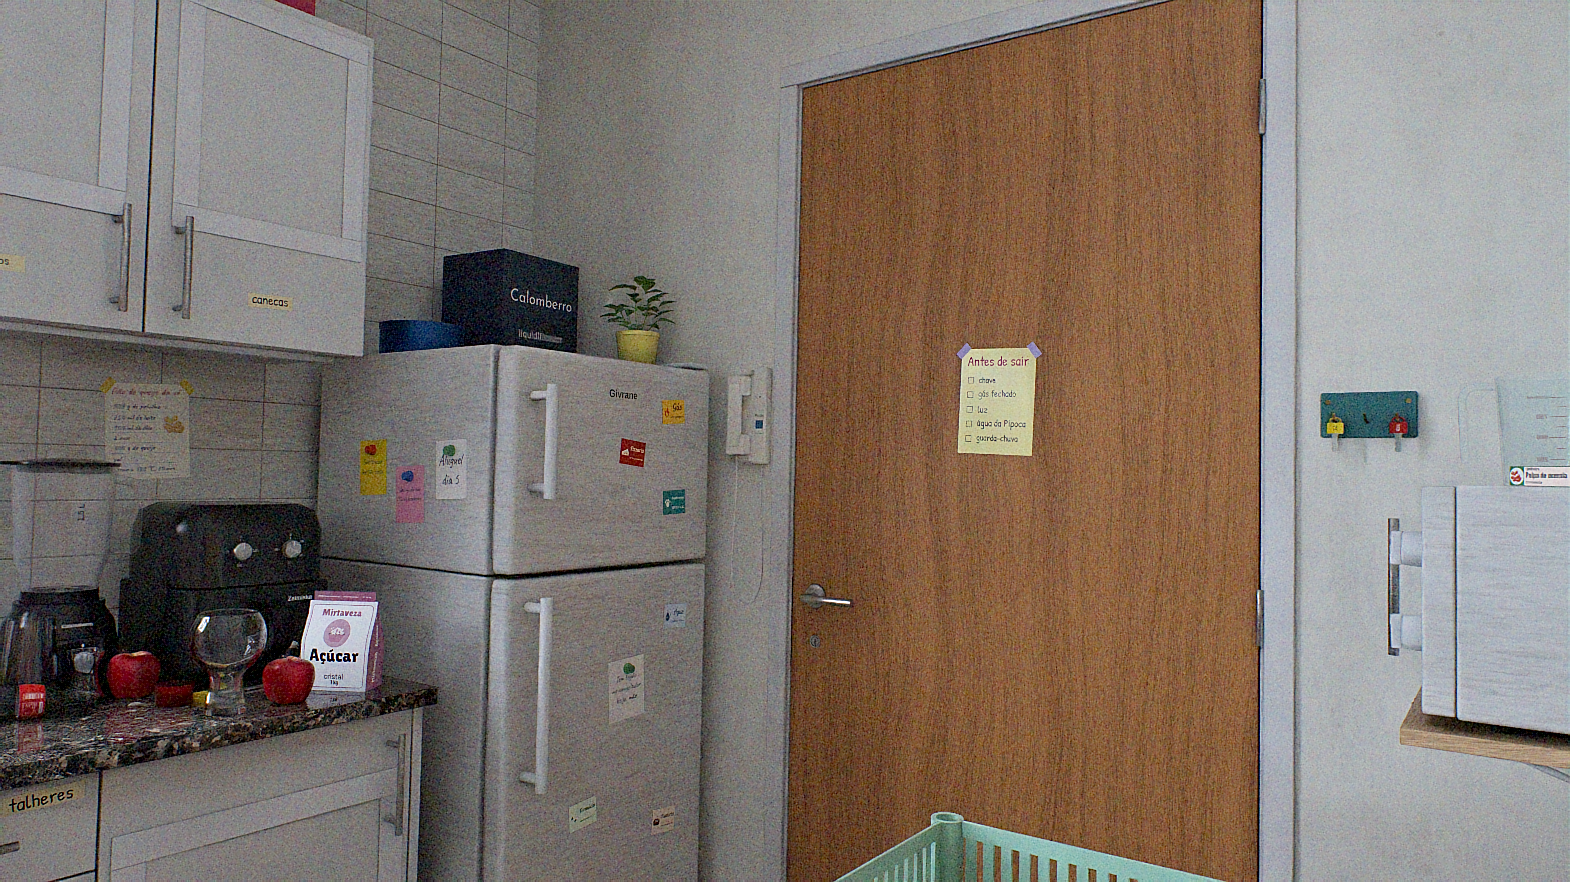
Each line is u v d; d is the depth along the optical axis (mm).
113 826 1431
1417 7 1584
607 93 2598
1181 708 1742
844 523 2142
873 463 2108
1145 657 1779
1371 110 1614
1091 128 1873
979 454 1974
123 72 1643
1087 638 1839
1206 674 1721
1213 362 1735
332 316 1934
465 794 1874
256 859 1593
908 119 2094
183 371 2023
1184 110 1780
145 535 1818
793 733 2194
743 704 2272
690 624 2230
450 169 2529
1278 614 1652
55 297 1568
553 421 1838
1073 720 1847
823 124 2214
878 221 2125
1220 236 1737
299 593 1892
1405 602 1561
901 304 2085
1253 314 1702
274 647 1790
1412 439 1564
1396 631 1169
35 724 1502
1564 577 1042
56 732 1461
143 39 1670
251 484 2130
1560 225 1471
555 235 2687
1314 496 1638
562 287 2447
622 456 2062
